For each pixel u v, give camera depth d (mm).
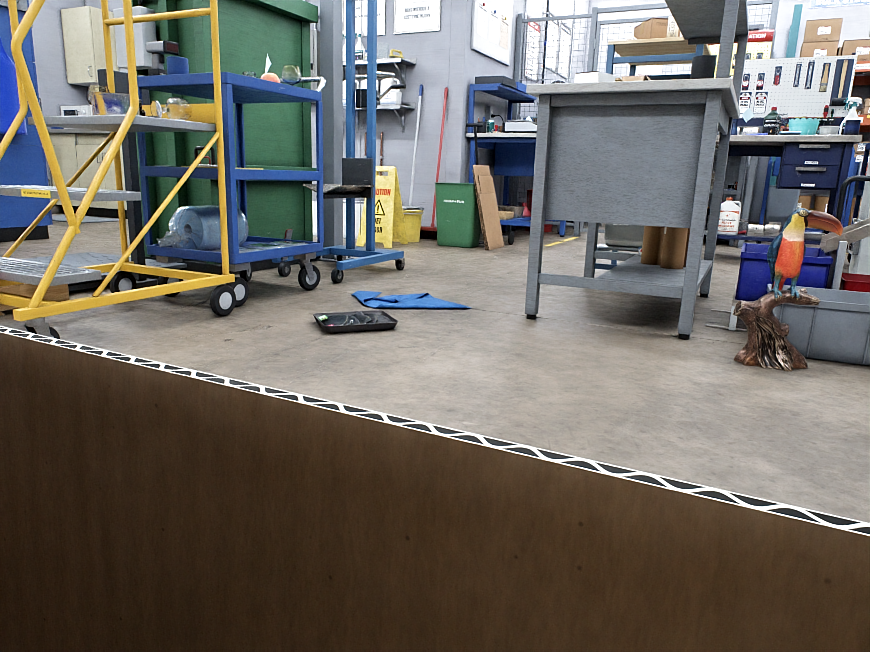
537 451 82
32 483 133
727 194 6373
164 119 2140
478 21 5447
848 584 66
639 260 3070
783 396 1749
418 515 89
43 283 1823
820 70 4638
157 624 120
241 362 1901
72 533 129
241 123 3114
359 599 96
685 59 3146
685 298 2313
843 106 4619
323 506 97
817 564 67
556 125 2441
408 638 93
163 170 2605
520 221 5523
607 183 2399
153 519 116
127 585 122
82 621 131
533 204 2496
